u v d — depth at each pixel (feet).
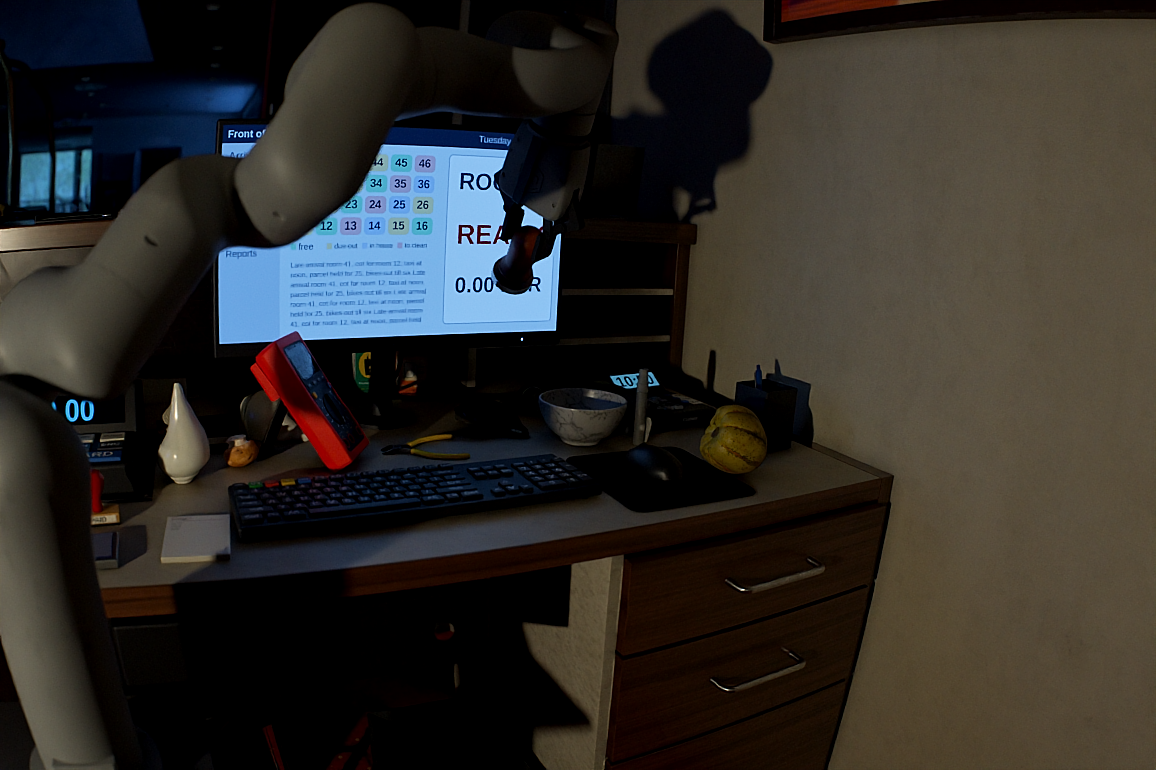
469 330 3.907
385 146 3.508
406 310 3.733
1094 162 2.521
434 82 2.216
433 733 4.128
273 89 8.240
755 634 3.298
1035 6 2.548
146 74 29.191
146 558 2.287
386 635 2.546
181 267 1.658
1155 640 2.291
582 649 3.242
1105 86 2.410
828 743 3.831
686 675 3.155
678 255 5.004
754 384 4.066
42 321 1.469
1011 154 2.888
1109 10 2.236
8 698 2.062
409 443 3.646
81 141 58.985
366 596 2.926
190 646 2.218
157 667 2.172
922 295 3.417
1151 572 2.344
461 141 3.674
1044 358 2.833
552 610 3.487
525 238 3.302
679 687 3.154
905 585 3.547
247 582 2.273
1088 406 2.643
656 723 3.144
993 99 2.929
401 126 3.525
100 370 1.495
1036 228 2.820
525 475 3.232
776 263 4.321
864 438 3.794
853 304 3.820
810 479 3.532
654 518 3.021
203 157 1.869
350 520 2.694
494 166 3.781
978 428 3.160
